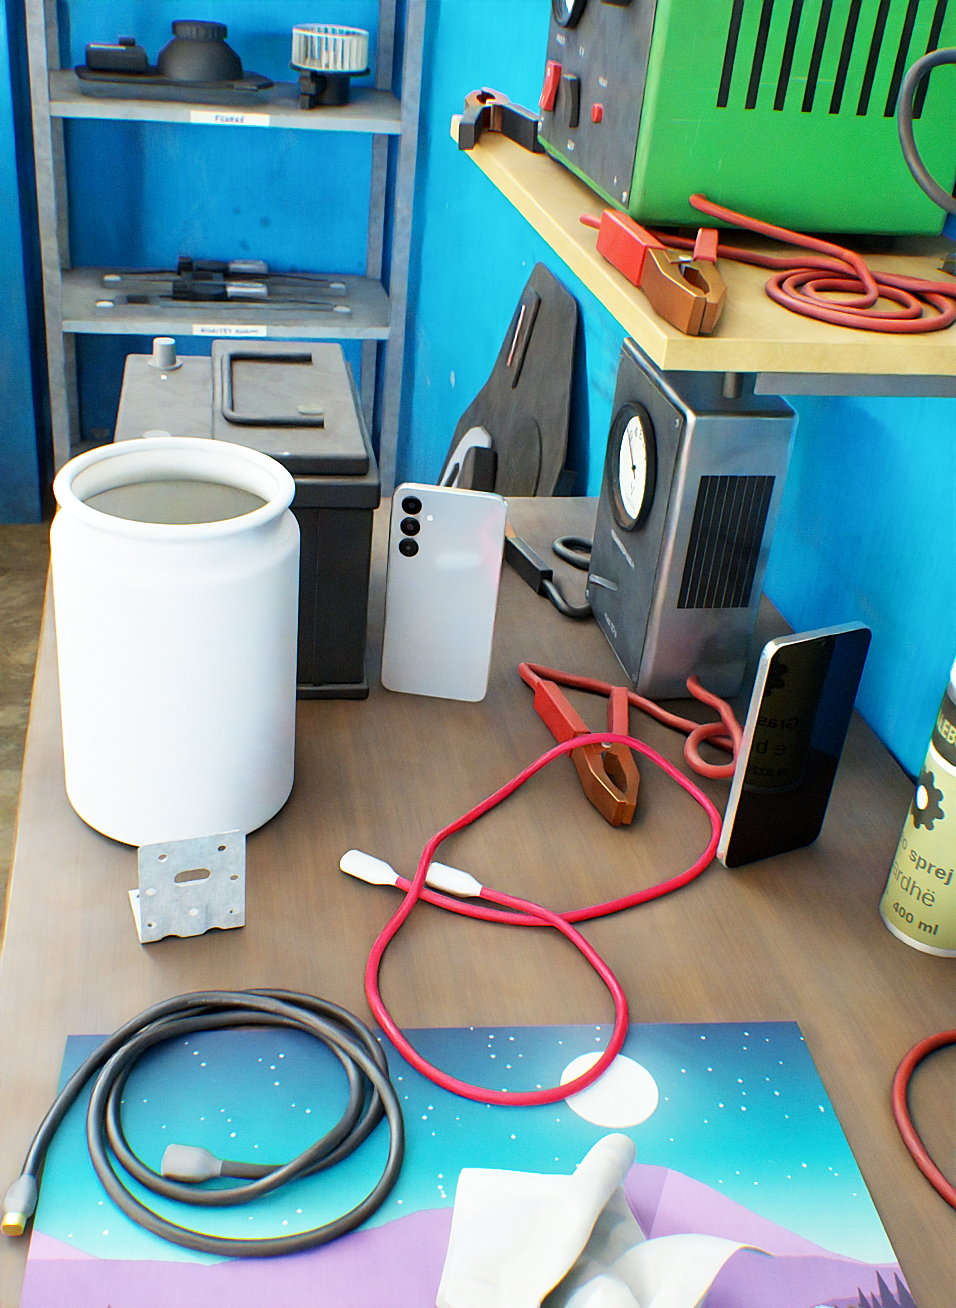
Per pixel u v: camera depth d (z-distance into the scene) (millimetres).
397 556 970
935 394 769
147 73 2604
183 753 809
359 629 987
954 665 770
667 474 967
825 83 799
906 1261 641
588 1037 741
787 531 1182
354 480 928
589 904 839
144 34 2837
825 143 817
